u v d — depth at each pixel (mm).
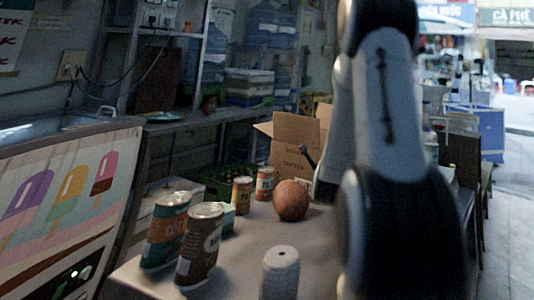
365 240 318
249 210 1026
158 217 801
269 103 2522
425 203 333
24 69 1817
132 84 2233
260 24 2951
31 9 1825
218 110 2263
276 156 1190
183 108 2328
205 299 707
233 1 2997
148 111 2058
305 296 710
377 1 461
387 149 367
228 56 2946
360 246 313
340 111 600
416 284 315
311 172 1117
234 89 2514
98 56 2029
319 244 874
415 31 461
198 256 739
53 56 1894
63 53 1914
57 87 1912
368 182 341
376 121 388
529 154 4961
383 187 338
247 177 1050
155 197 1880
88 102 1991
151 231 801
